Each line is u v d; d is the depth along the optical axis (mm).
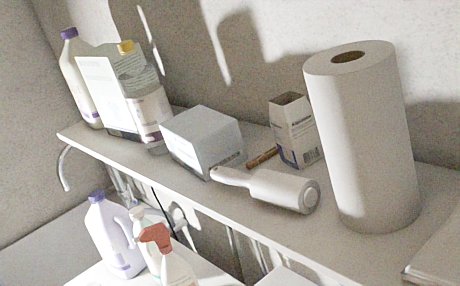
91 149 1266
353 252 649
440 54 671
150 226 1249
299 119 844
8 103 1975
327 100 602
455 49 651
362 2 730
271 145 990
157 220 1879
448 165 750
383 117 597
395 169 627
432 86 705
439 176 739
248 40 985
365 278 602
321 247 676
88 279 1566
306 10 825
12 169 2025
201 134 919
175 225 1740
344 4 757
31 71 2005
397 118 609
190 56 1191
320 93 605
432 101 718
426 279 557
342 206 682
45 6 1838
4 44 1931
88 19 1576
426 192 714
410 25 686
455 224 616
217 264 1732
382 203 643
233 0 962
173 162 1054
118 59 1129
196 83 1232
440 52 670
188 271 1294
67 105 2113
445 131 725
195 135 923
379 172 624
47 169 2108
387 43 619
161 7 1187
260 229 753
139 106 1056
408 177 643
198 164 921
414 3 665
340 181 657
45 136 2080
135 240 1238
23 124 2021
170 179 988
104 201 1459
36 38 1996
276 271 1101
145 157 1121
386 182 631
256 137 1043
